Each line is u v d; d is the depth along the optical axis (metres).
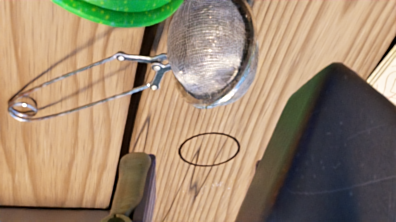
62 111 0.435
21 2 0.351
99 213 0.549
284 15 0.375
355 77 0.099
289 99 0.116
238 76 0.332
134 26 0.228
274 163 0.103
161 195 0.540
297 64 0.412
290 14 0.374
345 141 0.097
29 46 0.381
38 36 0.374
